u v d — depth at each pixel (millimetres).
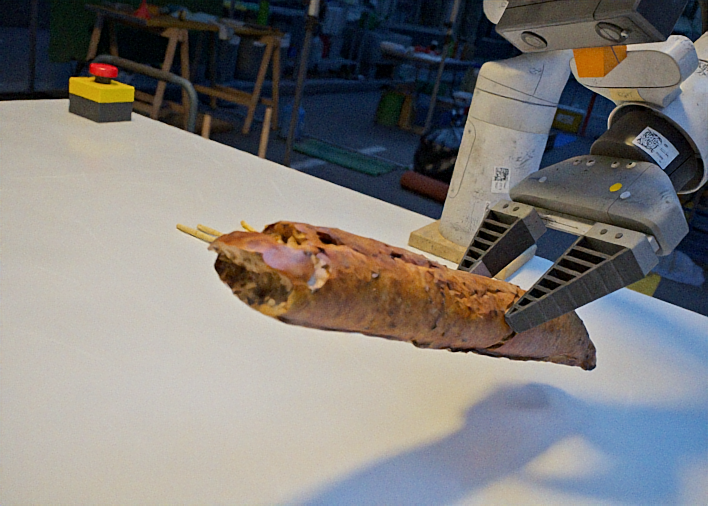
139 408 422
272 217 805
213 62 5556
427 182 4504
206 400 444
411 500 394
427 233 808
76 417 403
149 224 707
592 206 418
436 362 554
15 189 724
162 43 5194
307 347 534
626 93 442
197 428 415
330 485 392
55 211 689
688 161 430
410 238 804
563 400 538
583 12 385
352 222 847
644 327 716
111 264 602
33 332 477
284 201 872
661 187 396
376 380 509
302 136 5521
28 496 340
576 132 9261
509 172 752
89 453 377
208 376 470
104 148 932
